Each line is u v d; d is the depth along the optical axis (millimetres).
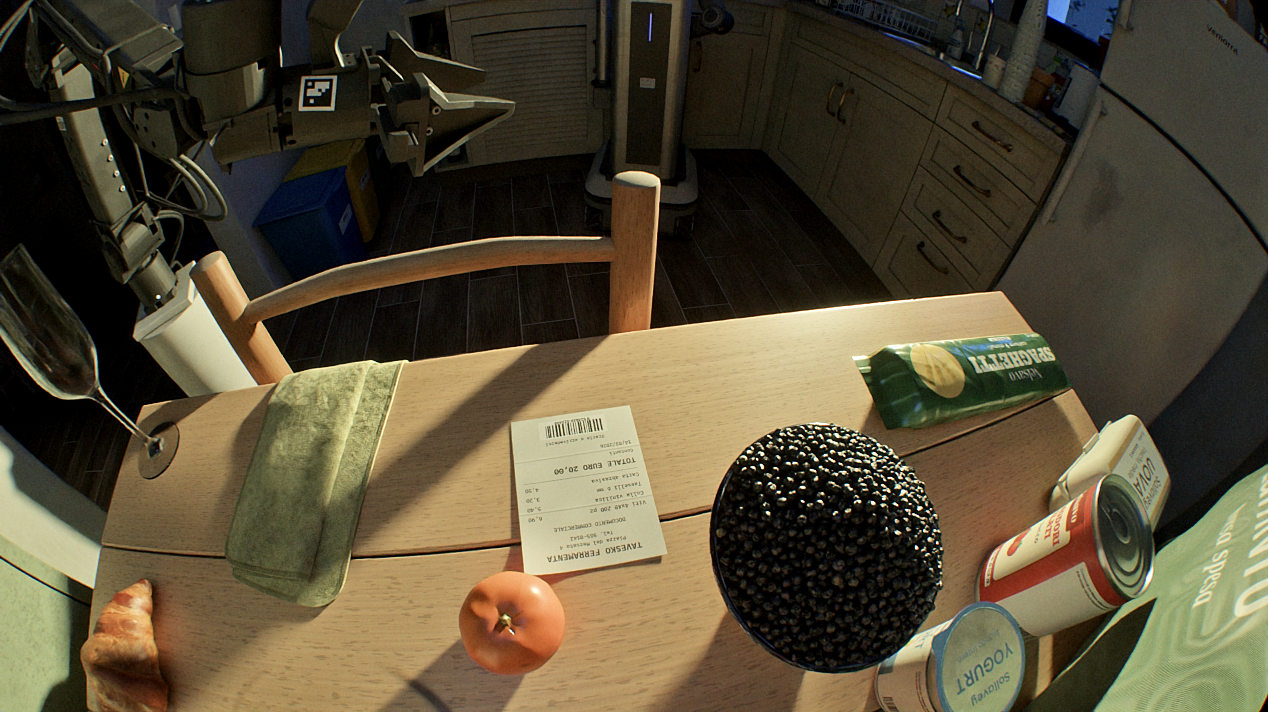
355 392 299
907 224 1193
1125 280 469
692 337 339
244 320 294
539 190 1937
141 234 329
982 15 931
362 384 305
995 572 189
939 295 1120
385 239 1728
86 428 1080
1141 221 395
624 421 292
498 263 332
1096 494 127
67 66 137
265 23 150
